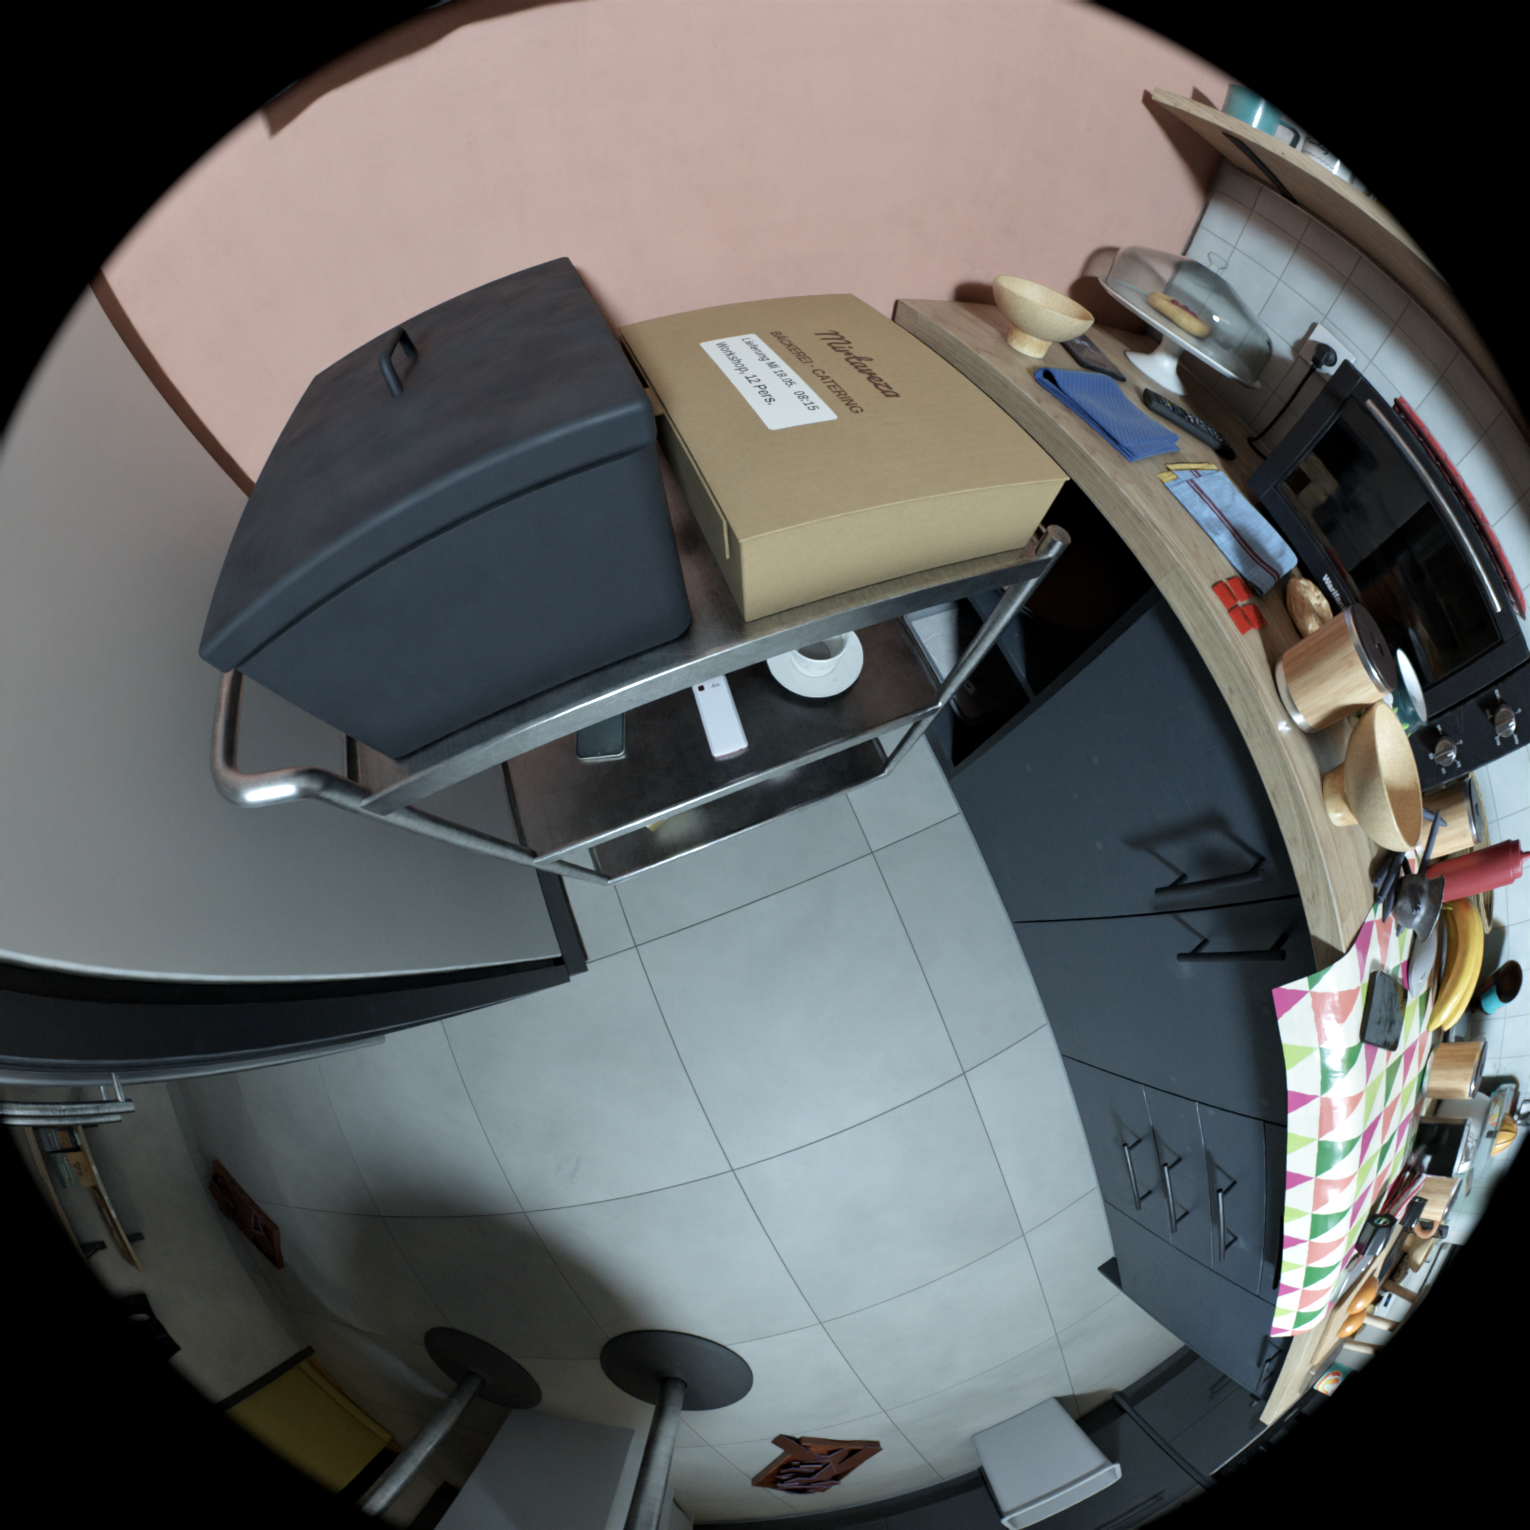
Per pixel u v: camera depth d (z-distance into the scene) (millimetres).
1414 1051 159
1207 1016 441
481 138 121
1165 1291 446
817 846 1156
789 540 290
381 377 204
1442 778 181
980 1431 520
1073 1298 736
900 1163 931
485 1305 729
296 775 247
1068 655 727
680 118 172
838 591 367
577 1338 721
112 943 105
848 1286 816
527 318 211
